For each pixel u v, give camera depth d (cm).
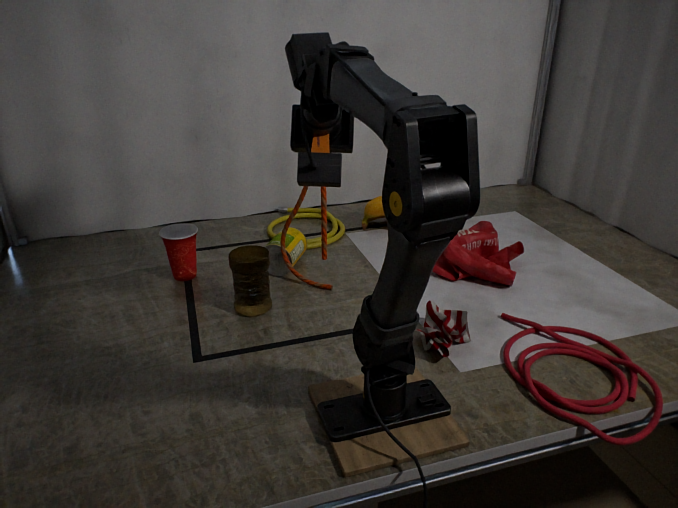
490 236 121.0
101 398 87.2
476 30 152.4
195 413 84.0
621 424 84.0
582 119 152.6
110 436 79.8
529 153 172.7
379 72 67.2
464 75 157.4
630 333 101.9
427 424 80.0
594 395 86.9
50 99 128.5
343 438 77.1
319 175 83.3
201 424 81.9
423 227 57.9
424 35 148.1
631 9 132.4
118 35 127.0
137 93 133.6
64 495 70.7
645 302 111.7
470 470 79.7
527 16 155.1
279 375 91.9
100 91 131.3
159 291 117.2
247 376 91.7
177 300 113.8
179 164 144.6
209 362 95.2
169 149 142.1
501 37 154.7
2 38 121.2
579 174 157.3
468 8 149.5
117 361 95.6
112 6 124.3
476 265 115.9
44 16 121.3
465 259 116.8
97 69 129.2
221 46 134.5
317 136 85.5
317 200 160.5
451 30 150.7
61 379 91.4
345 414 80.6
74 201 139.6
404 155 55.3
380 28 144.9
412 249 60.9
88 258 131.5
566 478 155.4
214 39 133.5
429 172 58.1
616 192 143.8
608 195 146.8
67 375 92.3
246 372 92.7
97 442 78.8
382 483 73.6
